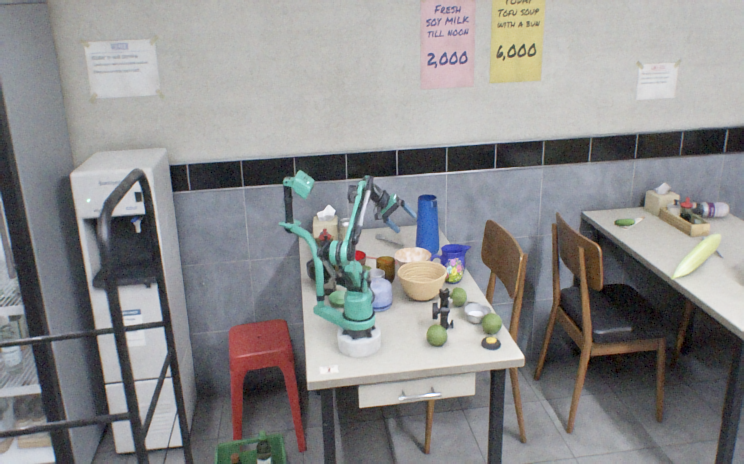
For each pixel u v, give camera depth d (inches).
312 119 111.88
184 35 104.89
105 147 108.46
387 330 83.21
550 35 113.24
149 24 103.66
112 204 58.64
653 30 115.55
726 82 120.51
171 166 110.63
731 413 85.94
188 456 84.46
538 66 114.56
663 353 109.12
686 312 123.95
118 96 106.25
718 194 127.07
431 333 78.21
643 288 131.20
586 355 107.54
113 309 57.74
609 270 128.83
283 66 108.52
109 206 58.06
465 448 108.29
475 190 119.72
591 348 107.77
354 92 111.49
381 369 74.74
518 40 112.66
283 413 118.98
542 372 128.63
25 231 86.10
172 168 110.76
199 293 118.26
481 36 111.62
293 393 105.98
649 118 120.55
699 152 123.75
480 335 81.23
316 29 107.47
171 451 110.14
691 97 120.45
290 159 113.14
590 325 106.54
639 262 107.38
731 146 124.31
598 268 101.84
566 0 111.78
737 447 106.33
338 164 114.61
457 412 117.49
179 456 108.87
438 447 108.75
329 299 89.74
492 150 117.82
